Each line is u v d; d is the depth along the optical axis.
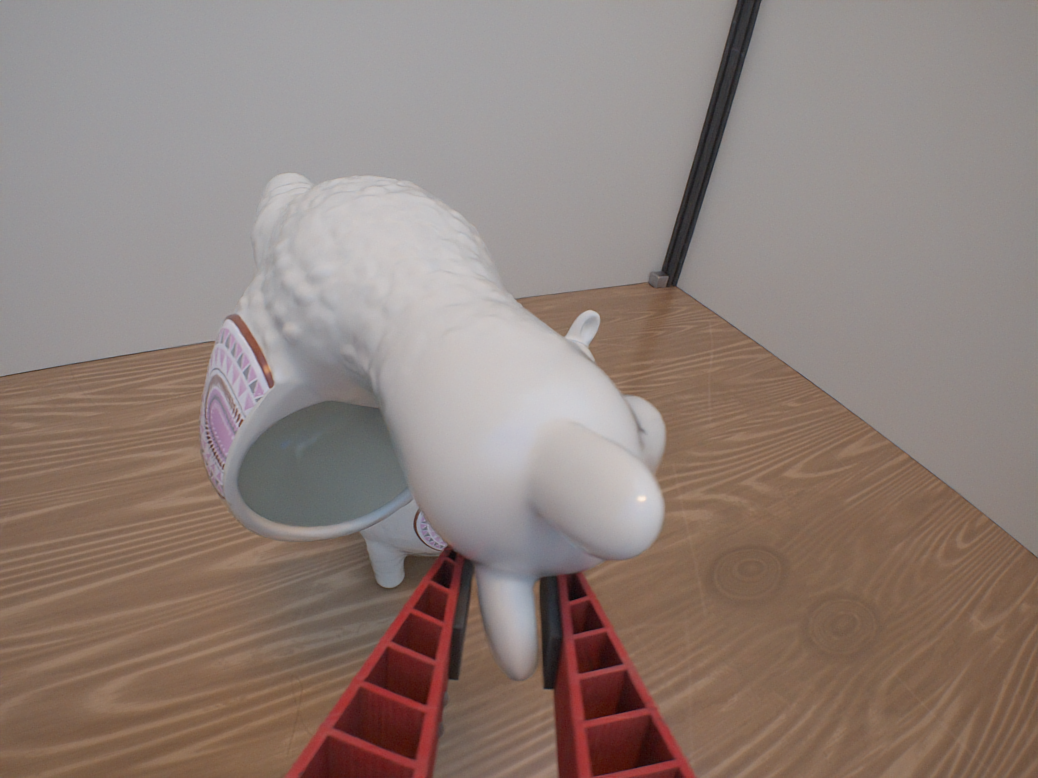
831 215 0.584
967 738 0.313
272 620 0.331
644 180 0.695
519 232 0.654
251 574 0.354
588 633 0.098
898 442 0.564
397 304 0.122
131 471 0.405
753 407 0.587
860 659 0.358
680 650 0.352
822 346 0.625
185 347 0.539
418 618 0.099
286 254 0.144
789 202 0.626
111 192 0.432
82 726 0.260
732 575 0.406
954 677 0.350
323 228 0.139
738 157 0.673
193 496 0.397
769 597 0.393
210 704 0.285
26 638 0.289
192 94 0.422
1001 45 0.404
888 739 0.312
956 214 0.472
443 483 0.093
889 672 0.351
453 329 0.107
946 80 0.451
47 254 0.432
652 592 0.386
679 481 0.481
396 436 0.107
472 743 0.291
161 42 0.389
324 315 0.134
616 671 0.089
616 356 0.631
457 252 0.135
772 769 0.294
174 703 0.281
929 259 0.503
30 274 0.433
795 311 0.648
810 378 0.647
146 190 0.446
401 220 0.139
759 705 0.326
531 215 0.648
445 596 0.107
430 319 0.113
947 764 0.299
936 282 0.502
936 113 0.467
